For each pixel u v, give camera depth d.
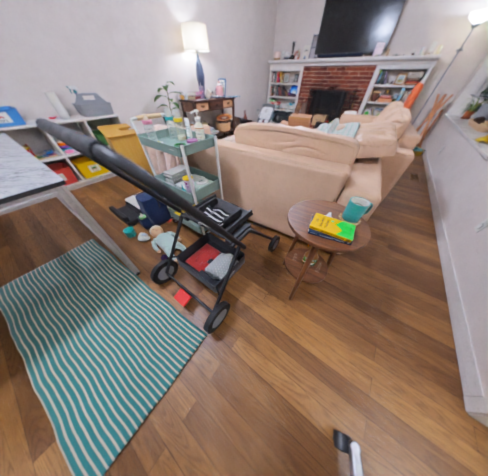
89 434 0.658
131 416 0.693
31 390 0.757
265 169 1.145
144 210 1.438
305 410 0.721
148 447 0.645
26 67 1.651
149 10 2.165
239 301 1.068
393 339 0.921
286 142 1.104
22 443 0.649
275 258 1.325
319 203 0.870
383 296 1.103
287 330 0.948
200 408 0.722
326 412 0.717
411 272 1.242
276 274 1.217
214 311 0.839
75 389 0.753
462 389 0.776
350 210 0.713
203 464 0.618
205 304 0.953
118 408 0.712
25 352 0.848
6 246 1.386
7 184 0.645
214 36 2.949
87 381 0.775
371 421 0.700
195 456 0.631
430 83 3.161
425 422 0.700
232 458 0.628
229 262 1.002
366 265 1.285
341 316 1.007
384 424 0.694
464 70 2.884
